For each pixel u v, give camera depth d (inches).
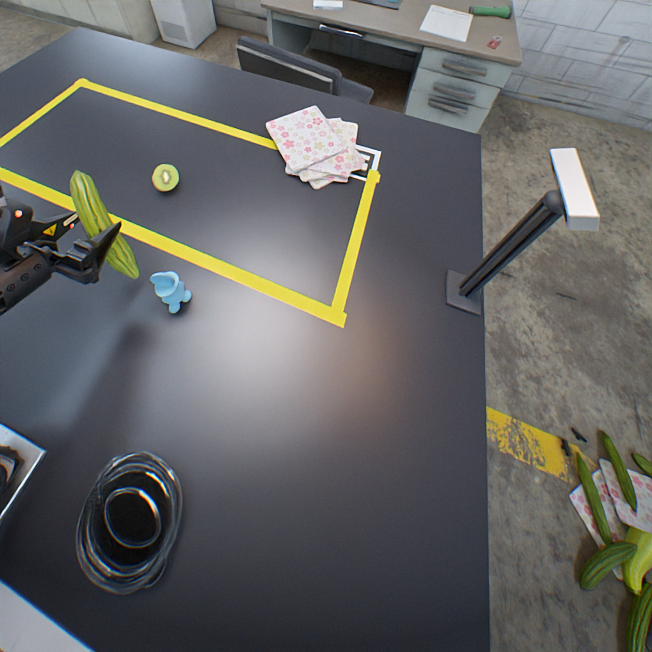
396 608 15.08
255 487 17.46
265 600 15.07
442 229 28.15
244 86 39.98
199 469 17.82
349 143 32.84
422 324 23.10
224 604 14.95
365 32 66.29
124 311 22.85
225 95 38.71
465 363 21.64
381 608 15.06
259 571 15.62
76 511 16.63
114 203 28.48
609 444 43.94
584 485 41.36
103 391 19.87
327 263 25.74
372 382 20.74
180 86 39.47
